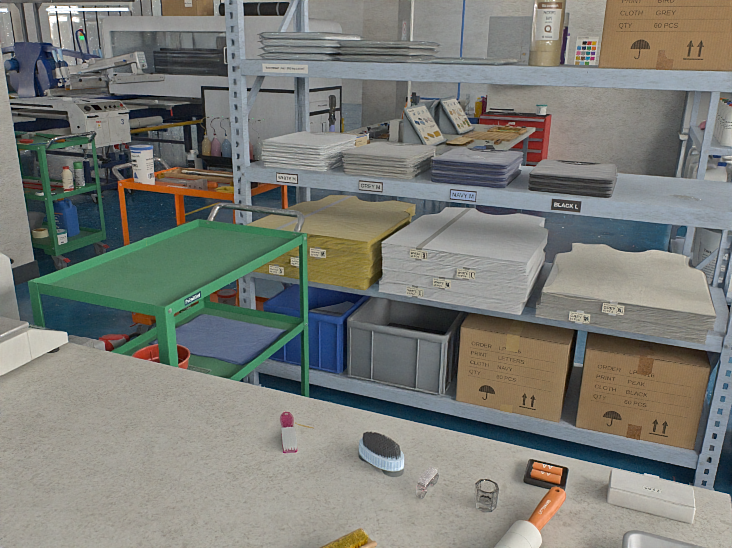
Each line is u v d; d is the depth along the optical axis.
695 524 1.043
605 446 2.507
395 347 2.762
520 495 1.104
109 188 6.799
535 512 1.014
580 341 3.656
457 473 1.159
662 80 2.068
